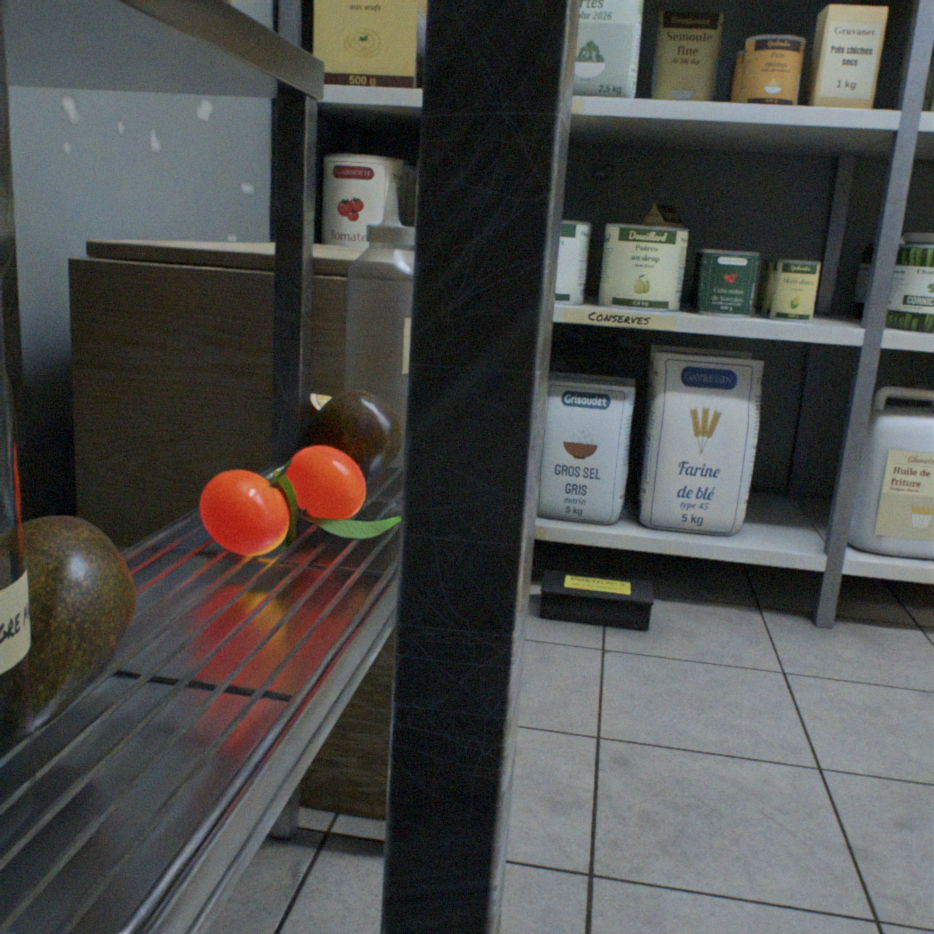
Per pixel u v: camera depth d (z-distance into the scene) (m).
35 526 0.396
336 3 1.678
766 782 1.227
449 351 0.247
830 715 1.421
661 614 1.772
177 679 0.442
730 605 1.842
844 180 1.976
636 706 1.408
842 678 1.551
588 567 2.005
